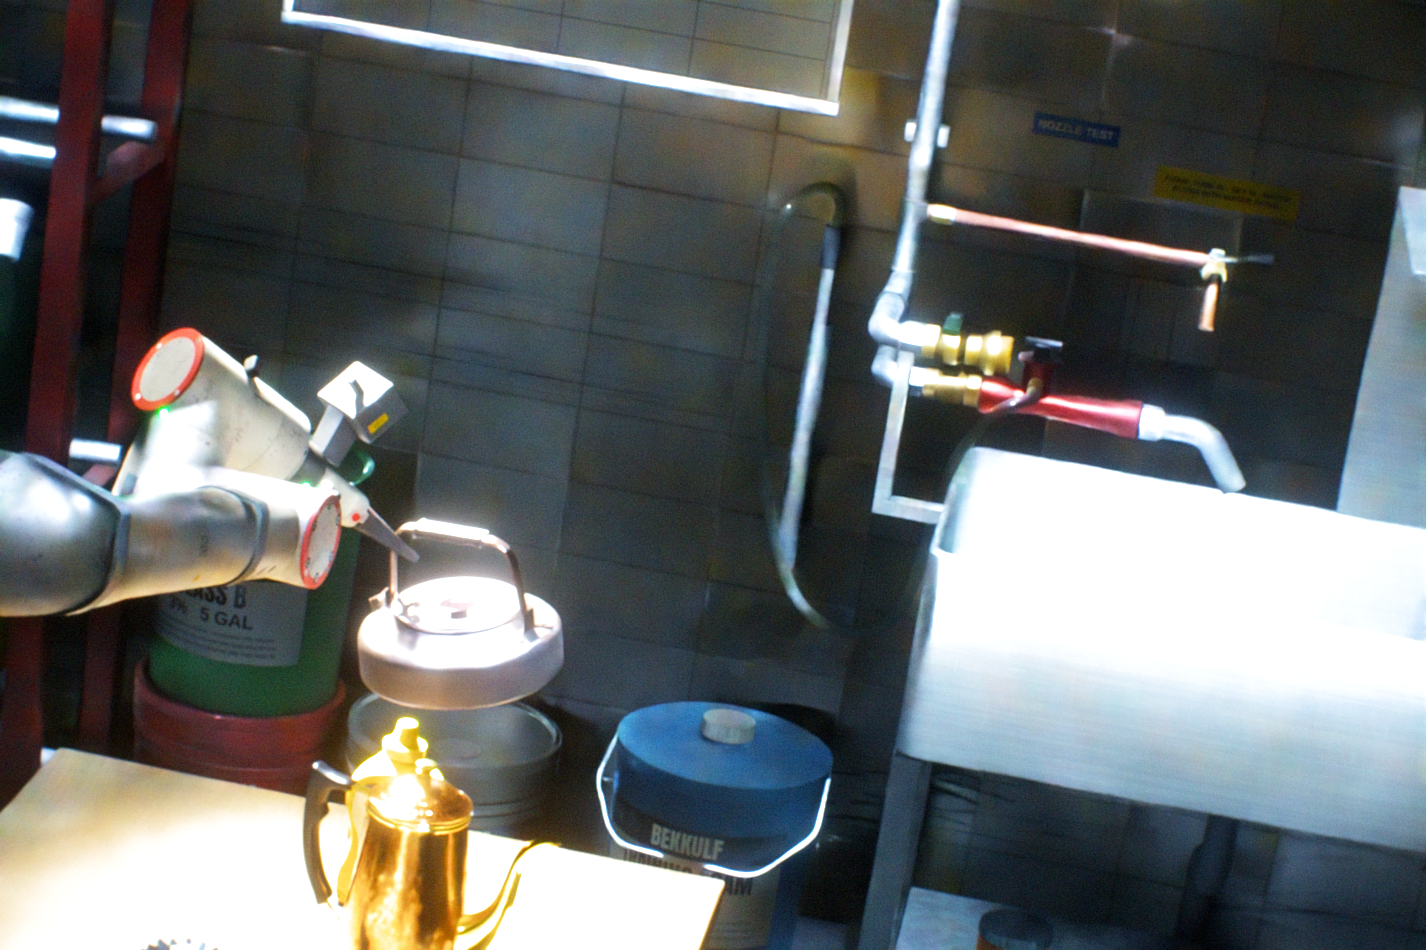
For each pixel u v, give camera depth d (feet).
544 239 16.848
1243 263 15.957
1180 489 16.545
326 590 16.534
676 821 16.026
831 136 16.510
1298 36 16.062
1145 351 16.567
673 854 16.072
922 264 16.612
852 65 16.408
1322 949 17.243
